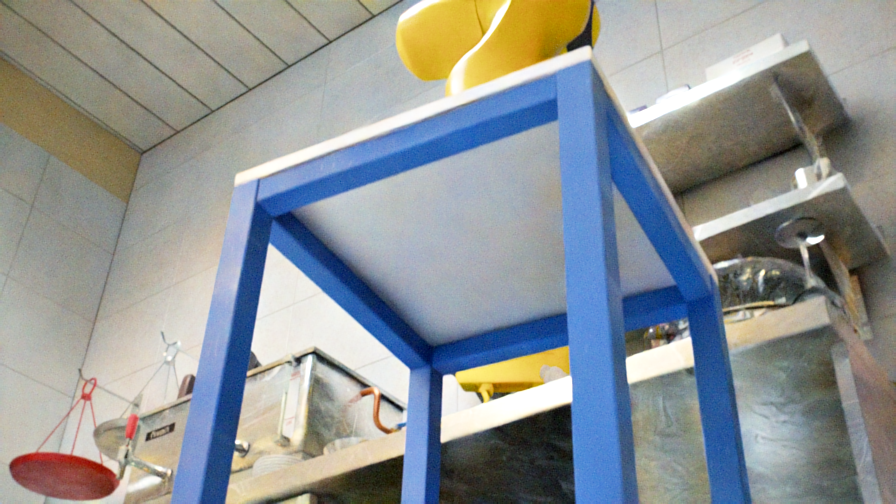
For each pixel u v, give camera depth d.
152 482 2.234
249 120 3.625
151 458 2.282
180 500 0.824
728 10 2.407
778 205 1.729
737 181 2.134
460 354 1.239
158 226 3.647
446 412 2.316
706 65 2.360
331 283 1.110
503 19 1.200
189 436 0.859
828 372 1.235
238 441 2.119
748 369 1.234
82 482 2.820
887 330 1.767
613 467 0.652
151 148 4.033
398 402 2.291
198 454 0.842
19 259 3.412
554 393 1.339
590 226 0.771
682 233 1.048
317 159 0.986
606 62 2.584
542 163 0.987
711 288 1.115
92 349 3.491
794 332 1.168
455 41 1.258
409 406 1.232
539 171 0.997
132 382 3.222
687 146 2.082
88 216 3.718
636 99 2.448
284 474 1.589
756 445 1.402
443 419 1.439
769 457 1.432
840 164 1.997
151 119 3.881
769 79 1.925
